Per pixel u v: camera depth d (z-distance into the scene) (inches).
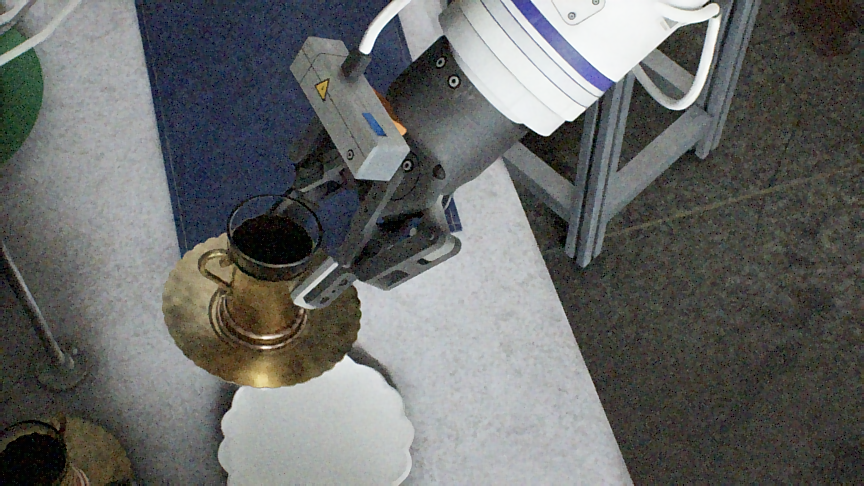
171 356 44.88
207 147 48.61
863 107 92.57
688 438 81.18
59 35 51.31
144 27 51.28
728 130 91.76
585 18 30.11
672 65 87.63
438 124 31.62
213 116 49.26
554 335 45.14
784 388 82.68
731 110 92.54
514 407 43.91
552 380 44.36
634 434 81.33
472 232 47.05
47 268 46.51
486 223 47.22
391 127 30.46
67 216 47.49
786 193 89.33
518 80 30.80
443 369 44.58
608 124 72.87
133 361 44.80
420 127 31.73
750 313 85.14
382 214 33.03
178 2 51.84
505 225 47.18
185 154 48.49
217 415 43.86
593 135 75.05
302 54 31.58
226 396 44.18
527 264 46.44
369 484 42.26
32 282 46.25
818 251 87.23
